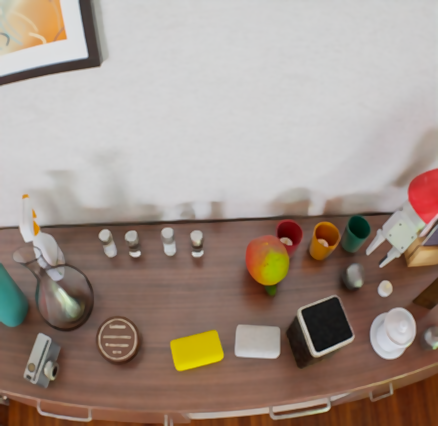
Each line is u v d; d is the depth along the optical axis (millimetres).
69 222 908
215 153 750
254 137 720
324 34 529
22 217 651
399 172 835
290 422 1416
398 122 694
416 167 821
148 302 801
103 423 1369
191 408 670
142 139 700
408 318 714
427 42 522
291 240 910
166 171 783
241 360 734
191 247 841
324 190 878
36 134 650
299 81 611
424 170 832
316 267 868
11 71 502
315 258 882
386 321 715
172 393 686
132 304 796
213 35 528
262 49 554
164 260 864
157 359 727
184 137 706
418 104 650
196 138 711
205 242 898
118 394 675
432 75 584
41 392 652
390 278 853
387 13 484
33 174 743
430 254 821
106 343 702
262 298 819
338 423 1403
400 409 1415
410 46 535
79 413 1022
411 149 765
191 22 505
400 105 655
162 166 769
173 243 838
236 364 729
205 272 851
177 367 693
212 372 717
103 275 832
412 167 820
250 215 942
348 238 919
